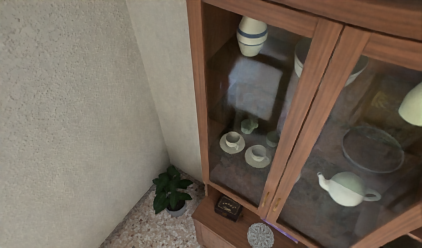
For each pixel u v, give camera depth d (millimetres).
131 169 2150
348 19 549
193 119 1836
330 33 588
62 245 1872
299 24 612
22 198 1430
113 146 1835
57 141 1440
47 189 1534
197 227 1894
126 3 1413
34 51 1148
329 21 573
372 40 553
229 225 1699
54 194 1594
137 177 2284
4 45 1061
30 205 1492
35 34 1124
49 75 1243
